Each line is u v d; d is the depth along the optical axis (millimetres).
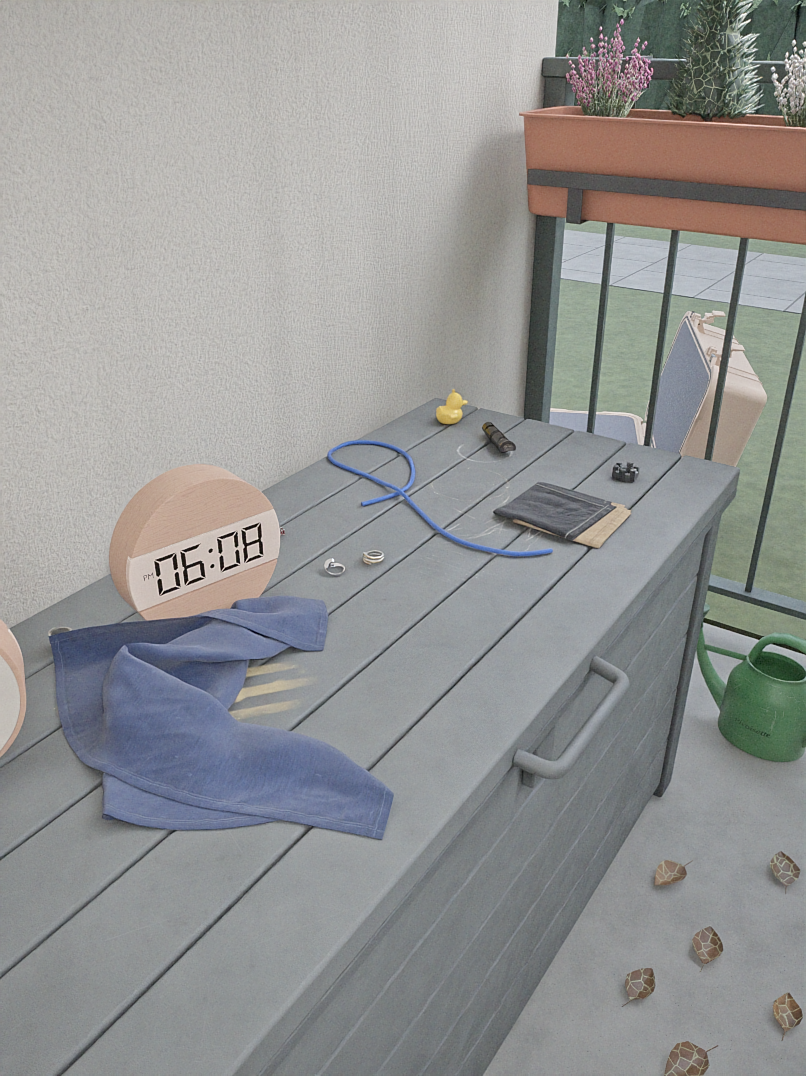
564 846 996
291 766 666
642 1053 1030
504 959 920
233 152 993
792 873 1250
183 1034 494
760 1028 1055
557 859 986
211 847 612
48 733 715
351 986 619
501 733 713
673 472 1142
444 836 638
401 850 610
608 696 782
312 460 1267
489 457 1183
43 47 778
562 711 792
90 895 578
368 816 632
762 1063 1018
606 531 996
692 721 1543
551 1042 1043
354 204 1192
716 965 1130
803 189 1201
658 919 1192
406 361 1400
